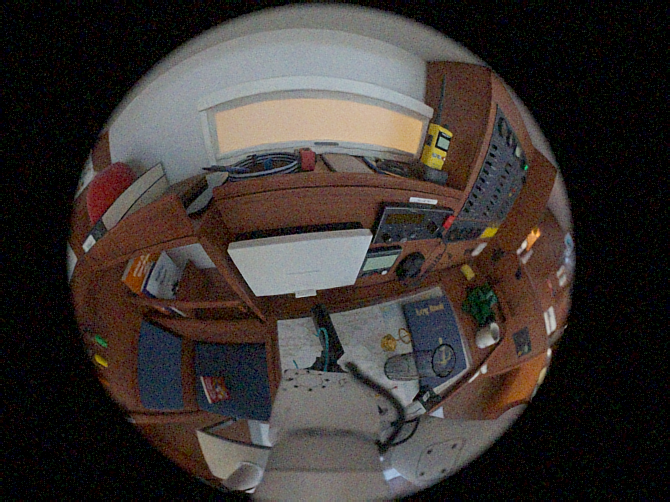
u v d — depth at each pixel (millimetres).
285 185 203
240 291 286
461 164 228
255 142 289
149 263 318
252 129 261
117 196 99
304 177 199
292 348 372
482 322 381
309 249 254
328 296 485
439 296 482
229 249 223
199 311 416
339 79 182
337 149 336
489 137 120
